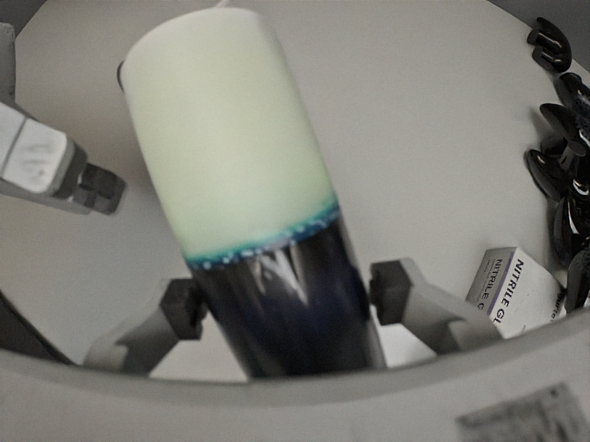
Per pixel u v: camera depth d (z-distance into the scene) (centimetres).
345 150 35.1
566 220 27.9
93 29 40.9
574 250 27.2
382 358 9.2
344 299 7.7
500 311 25.2
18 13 39.7
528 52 38.3
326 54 37.6
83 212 14.8
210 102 6.0
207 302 8.0
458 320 6.3
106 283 33.0
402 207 33.8
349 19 38.9
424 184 34.2
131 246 33.7
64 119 37.4
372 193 34.1
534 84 37.0
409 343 31.2
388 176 34.4
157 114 6.2
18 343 29.0
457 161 34.6
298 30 38.5
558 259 32.0
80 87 38.3
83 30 41.1
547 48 35.5
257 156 6.4
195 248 7.1
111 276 33.1
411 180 34.3
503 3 38.9
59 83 38.9
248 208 6.5
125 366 5.9
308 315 7.1
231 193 6.4
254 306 7.0
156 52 5.7
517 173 34.3
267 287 6.8
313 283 7.1
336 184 34.4
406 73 37.0
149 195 34.7
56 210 34.8
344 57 37.5
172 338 8.3
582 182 26.7
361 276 8.9
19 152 5.0
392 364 30.8
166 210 7.5
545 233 32.7
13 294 32.8
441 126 35.5
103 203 9.3
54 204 11.3
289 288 6.9
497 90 36.6
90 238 34.0
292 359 7.3
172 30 5.6
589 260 21.1
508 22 39.7
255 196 6.5
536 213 33.2
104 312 32.4
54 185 5.5
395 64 37.2
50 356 28.8
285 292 6.9
